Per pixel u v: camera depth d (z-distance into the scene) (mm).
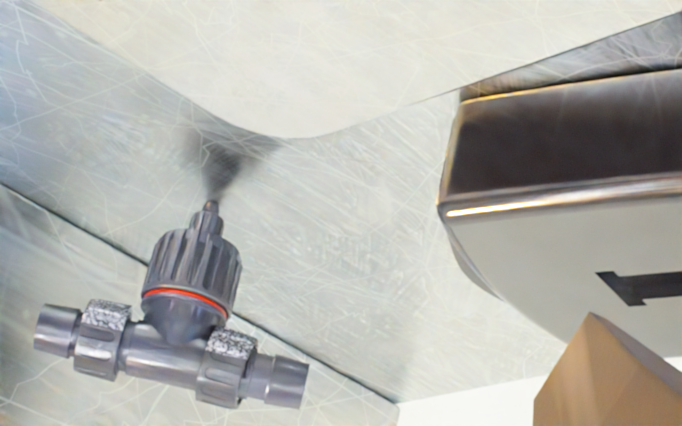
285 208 538
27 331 555
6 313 552
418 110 477
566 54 441
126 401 573
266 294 591
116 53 446
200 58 440
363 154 502
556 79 451
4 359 548
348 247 551
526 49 409
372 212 529
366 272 563
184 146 518
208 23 426
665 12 387
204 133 509
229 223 553
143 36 436
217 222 538
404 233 536
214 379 515
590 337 164
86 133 523
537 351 587
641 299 472
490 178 448
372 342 607
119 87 497
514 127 452
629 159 429
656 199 425
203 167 526
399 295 572
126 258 584
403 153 497
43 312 519
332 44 423
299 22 418
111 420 568
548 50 408
